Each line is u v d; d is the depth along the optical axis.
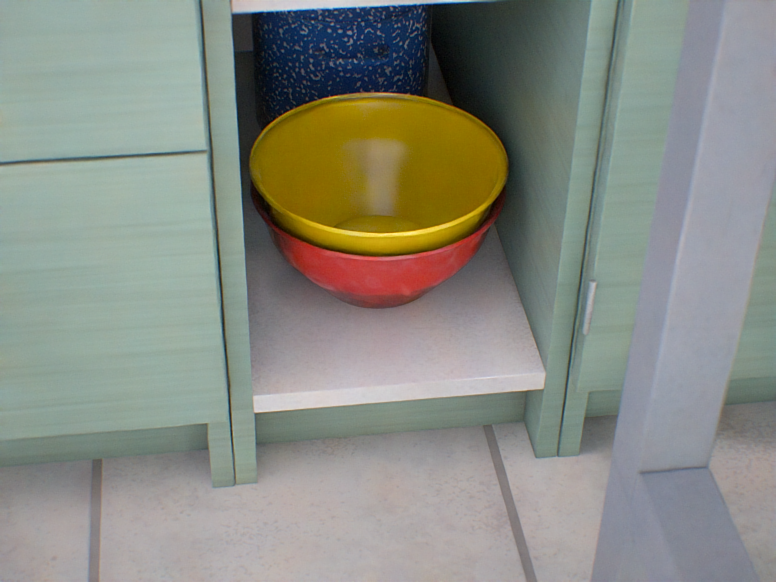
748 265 0.748
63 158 0.895
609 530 0.913
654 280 0.780
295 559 1.069
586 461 1.158
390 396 1.090
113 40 0.842
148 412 1.038
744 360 1.092
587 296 1.024
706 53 0.674
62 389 1.012
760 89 0.677
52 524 1.092
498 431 1.184
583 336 1.055
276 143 1.159
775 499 1.128
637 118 0.933
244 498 1.118
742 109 0.683
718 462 1.160
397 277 1.077
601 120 0.954
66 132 0.878
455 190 1.187
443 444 1.171
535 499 1.123
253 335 1.126
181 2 0.833
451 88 1.421
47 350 0.987
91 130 0.879
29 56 0.841
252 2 0.874
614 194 0.970
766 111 0.685
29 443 1.127
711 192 0.713
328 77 1.273
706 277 0.749
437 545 1.083
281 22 1.257
